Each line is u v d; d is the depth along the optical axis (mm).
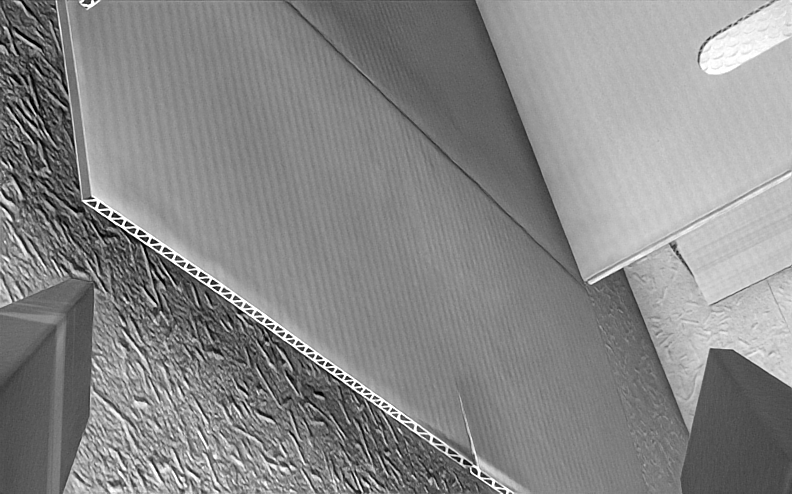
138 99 696
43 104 711
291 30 883
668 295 1770
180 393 699
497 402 920
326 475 799
